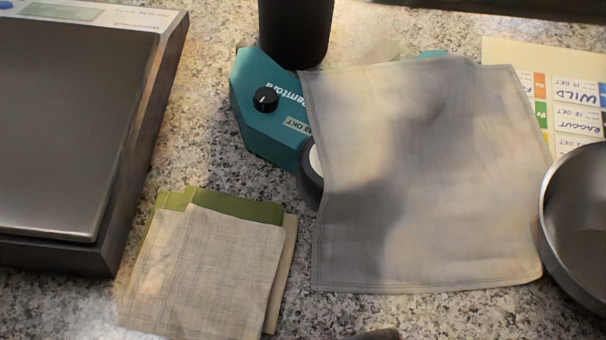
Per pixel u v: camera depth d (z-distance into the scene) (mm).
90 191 469
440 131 598
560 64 661
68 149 490
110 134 499
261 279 497
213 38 668
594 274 528
